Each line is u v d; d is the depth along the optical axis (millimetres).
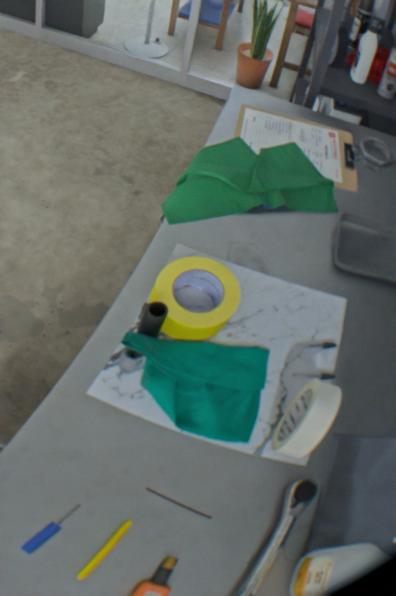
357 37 1436
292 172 856
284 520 239
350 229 696
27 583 205
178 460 367
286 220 744
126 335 505
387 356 443
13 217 1867
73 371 498
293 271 636
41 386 1174
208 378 463
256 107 1076
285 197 784
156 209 1937
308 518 242
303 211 761
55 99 2688
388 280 561
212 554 229
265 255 674
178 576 206
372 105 1141
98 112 2590
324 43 1137
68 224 1849
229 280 581
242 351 501
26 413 1077
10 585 200
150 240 1775
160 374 473
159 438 400
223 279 584
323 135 968
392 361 431
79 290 1546
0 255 1677
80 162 2209
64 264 1657
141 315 582
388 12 1937
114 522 290
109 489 335
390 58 1138
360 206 755
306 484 277
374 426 340
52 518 296
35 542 256
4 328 1376
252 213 766
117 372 495
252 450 362
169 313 537
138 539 265
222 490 316
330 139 953
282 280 620
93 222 1864
